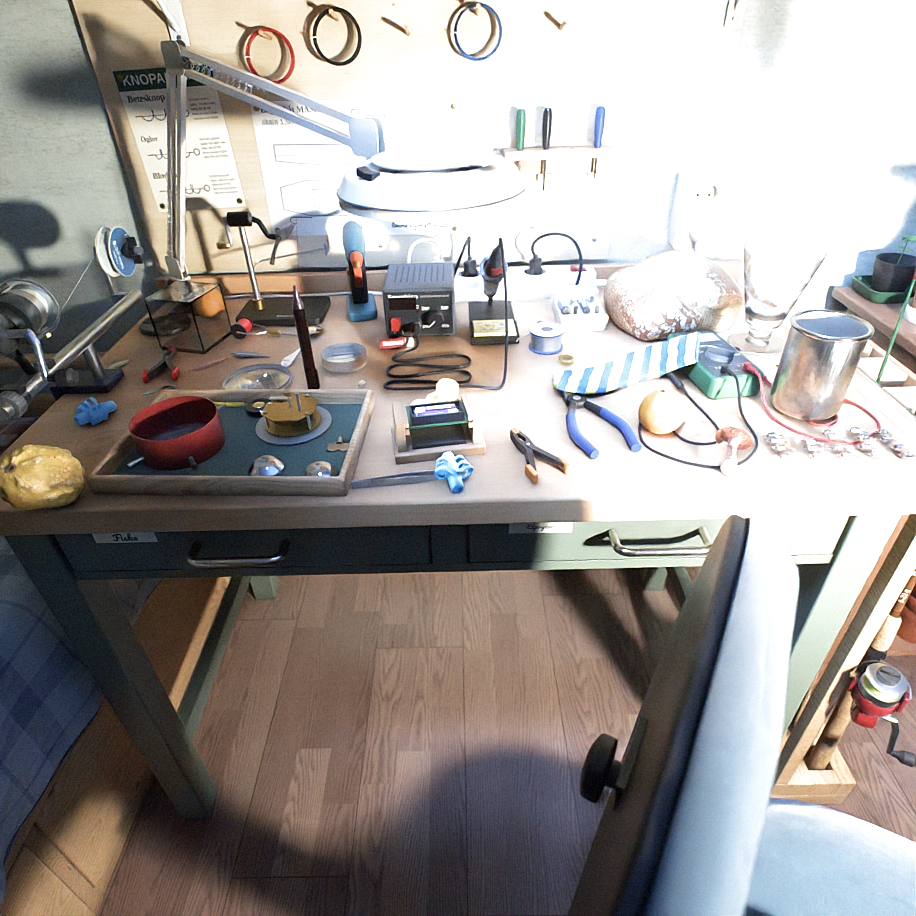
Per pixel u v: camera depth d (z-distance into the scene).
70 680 0.833
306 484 0.609
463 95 0.921
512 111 0.934
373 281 1.069
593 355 0.856
